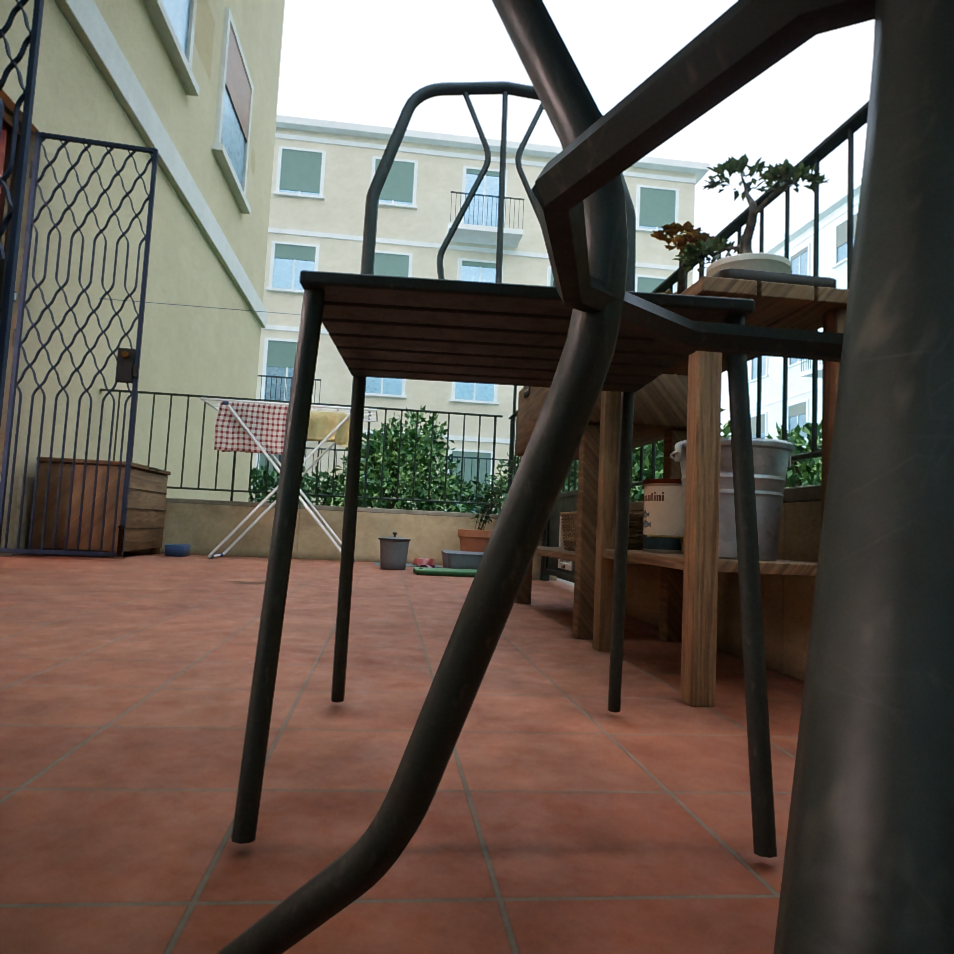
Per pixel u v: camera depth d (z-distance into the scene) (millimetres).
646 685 1215
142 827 572
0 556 3609
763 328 289
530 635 1737
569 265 206
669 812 656
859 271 77
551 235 185
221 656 1290
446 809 638
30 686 1007
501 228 1011
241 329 8966
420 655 1396
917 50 84
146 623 1636
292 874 507
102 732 813
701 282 1111
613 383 919
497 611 264
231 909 458
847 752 54
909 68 84
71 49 4093
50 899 460
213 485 7994
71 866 504
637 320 259
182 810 608
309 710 950
